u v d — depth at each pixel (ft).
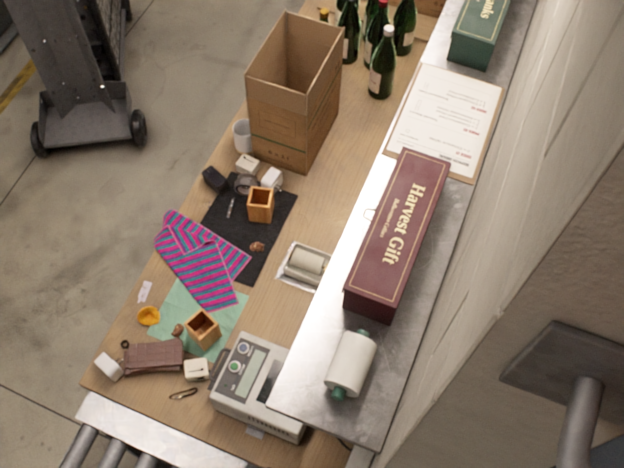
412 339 4.350
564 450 1.326
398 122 5.182
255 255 6.650
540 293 1.229
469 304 2.032
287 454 5.744
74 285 9.306
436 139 5.110
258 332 6.281
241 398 5.435
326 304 4.459
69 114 10.250
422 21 8.230
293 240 6.757
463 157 5.035
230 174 7.106
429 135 5.127
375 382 4.208
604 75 1.079
